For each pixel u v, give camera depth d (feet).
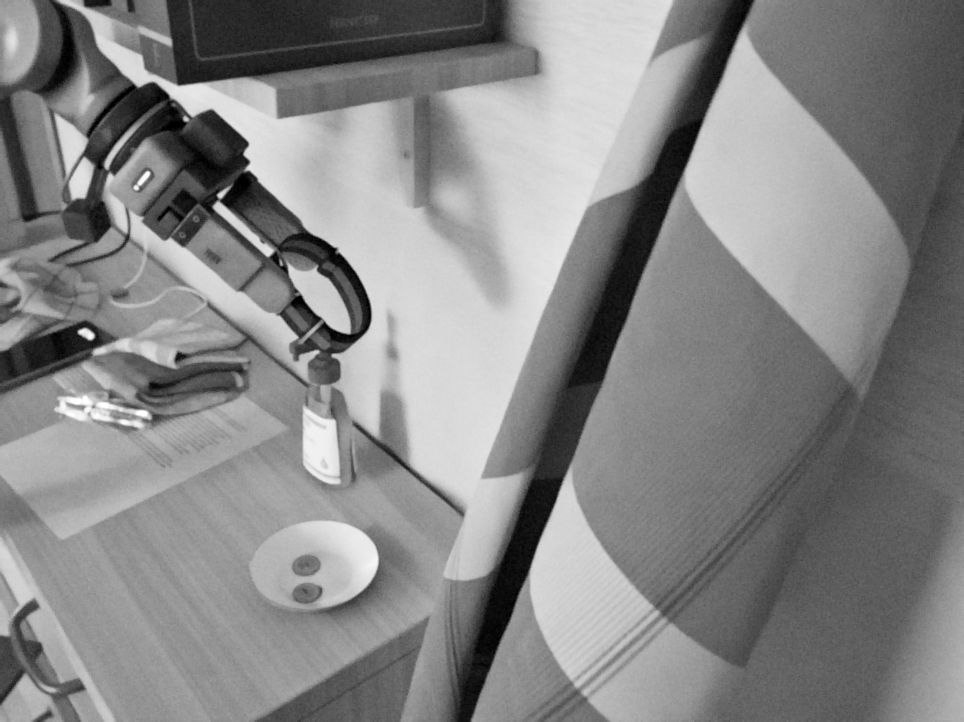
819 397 1.121
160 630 2.366
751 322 1.083
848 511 1.728
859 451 1.668
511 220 2.230
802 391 1.110
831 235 1.053
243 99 1.708
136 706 2.162
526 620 1.312
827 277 1.067
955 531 1.569
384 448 3.135
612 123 1.882
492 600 1.600
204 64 1.603
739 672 1.285
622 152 1.167
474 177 2.289
